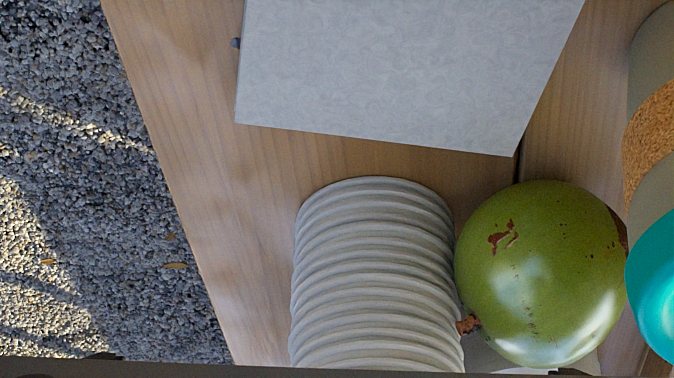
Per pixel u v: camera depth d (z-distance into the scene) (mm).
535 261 399
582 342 409
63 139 1828
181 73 401
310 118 393
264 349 590
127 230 2070
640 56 359
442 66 367
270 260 511
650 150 325
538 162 440
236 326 568
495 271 407
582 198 417
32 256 2172
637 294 315
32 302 2321
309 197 464
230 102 414
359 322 412
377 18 349
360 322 412
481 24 350
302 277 444
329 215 449
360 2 343
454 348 427
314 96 383
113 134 1816
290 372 126
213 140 434
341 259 431
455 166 444
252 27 354
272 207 473
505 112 387
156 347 2494
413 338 408
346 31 355
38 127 1812
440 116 390
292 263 513
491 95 379
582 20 371
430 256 440
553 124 419
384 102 384
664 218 303
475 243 418
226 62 395
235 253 507
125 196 1978
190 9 372
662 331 324
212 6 371
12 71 1683
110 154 1891
